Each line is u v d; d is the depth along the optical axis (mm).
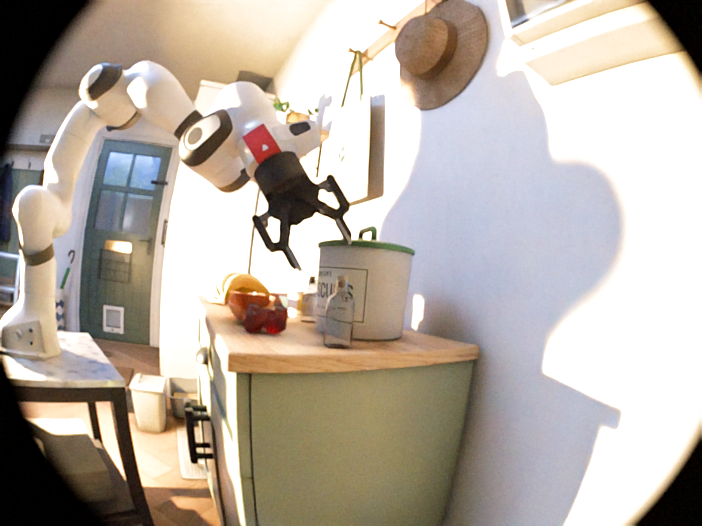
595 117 413
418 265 769
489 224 603
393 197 884
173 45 2080
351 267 555
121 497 507
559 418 418
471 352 551
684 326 274
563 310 452
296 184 498
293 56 2227
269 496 374
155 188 2924
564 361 435
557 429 415
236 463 374
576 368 414
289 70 2231
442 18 713
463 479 549
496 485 481
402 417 490
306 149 539
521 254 535
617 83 368
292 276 1490
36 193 436
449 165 711
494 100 605
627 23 261
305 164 1528
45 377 386
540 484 407
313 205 487
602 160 407
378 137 986
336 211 490
